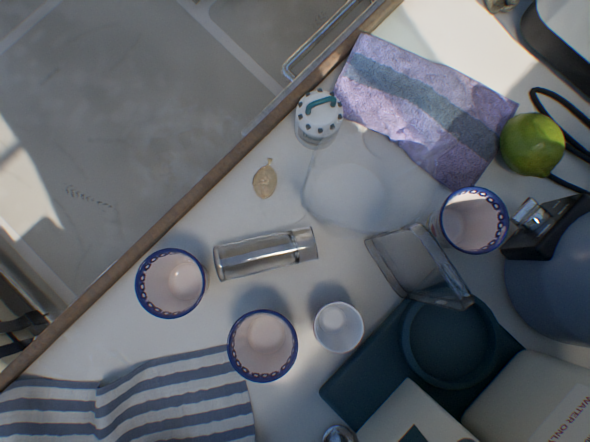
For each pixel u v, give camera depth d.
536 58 0.463
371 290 0.434
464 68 0.462
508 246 0.408
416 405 0.345
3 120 1.383
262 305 0.432
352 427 0.402
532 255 0.374
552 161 0.398
